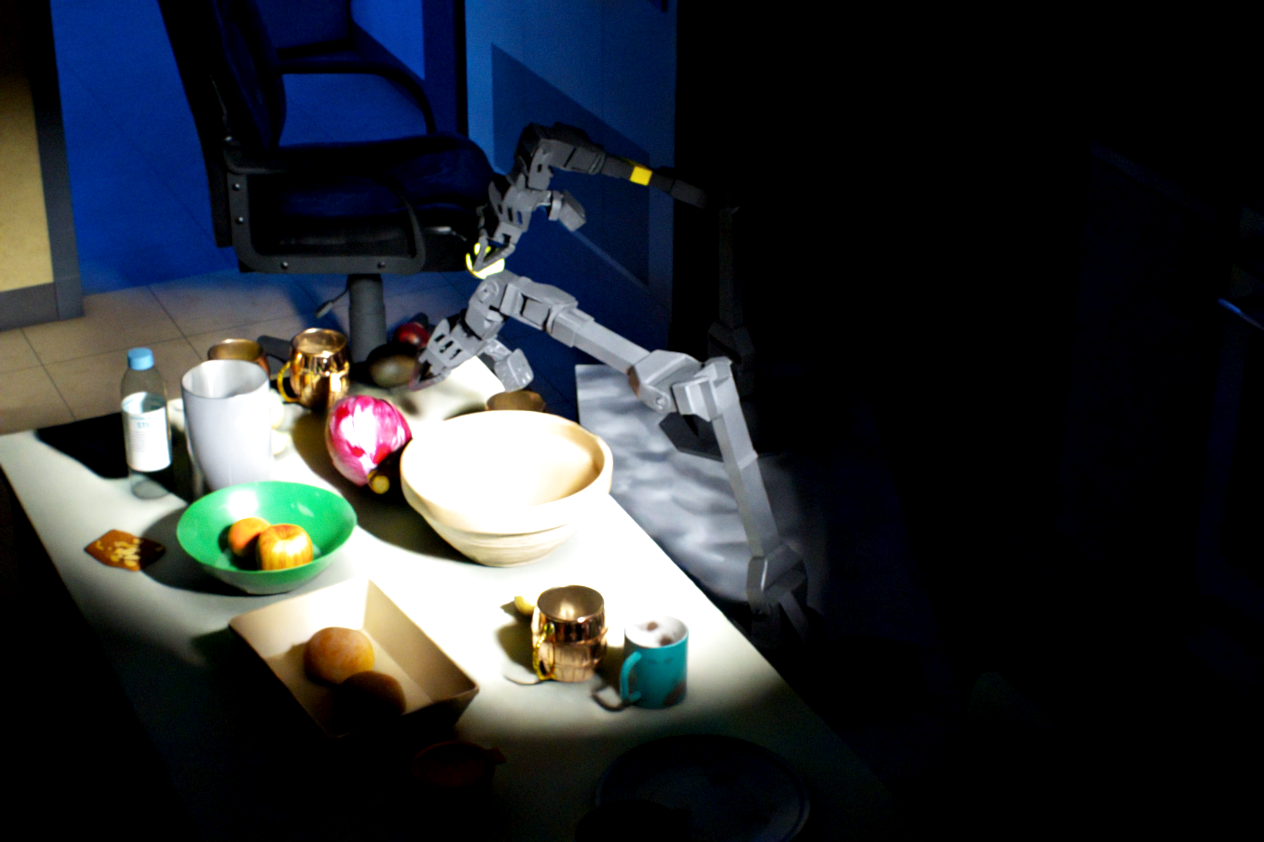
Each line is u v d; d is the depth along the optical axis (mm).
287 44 7200
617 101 5101
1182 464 4239
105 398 5345
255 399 3359
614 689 3050
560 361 5499
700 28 5474
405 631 3088
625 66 5032
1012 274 5748
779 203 5702
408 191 4784
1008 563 4740
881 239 5879
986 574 4705
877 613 3422
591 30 5137
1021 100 5568
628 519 3415
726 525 3634
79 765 3398
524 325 5661
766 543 3193
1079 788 2773
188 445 3402
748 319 5688
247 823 2814
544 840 2786
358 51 7246
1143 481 4356
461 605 3221
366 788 2872
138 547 3339
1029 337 5604
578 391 4010
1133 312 4279
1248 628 4181
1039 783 2838
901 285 5850
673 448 3841
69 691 4362
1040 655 4460
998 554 4769
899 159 5799
